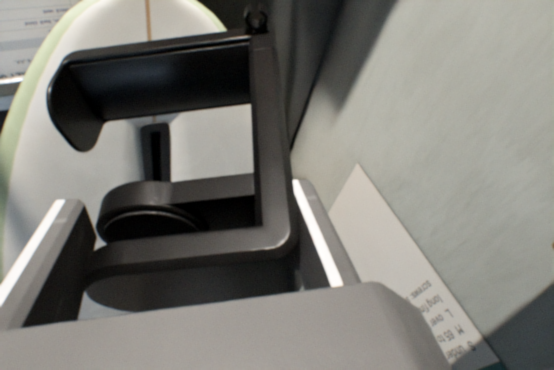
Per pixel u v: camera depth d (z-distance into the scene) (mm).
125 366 62
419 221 496
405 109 480
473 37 379
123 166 351
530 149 350
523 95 346
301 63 591
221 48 183
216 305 73
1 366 62
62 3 372
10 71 401
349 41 551
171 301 134
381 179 548
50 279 96
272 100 150
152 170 370
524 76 342
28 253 100
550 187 340
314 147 698
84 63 184
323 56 617
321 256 100
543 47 324
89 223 128
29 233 357
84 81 189
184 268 111
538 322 375
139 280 116
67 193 343
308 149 719
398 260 545
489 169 391
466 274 443
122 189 131
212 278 119
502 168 378
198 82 195
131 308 137
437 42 418
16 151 294
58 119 175
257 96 153
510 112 360
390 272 566
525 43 336
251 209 135
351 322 71
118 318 70
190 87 197
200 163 396
